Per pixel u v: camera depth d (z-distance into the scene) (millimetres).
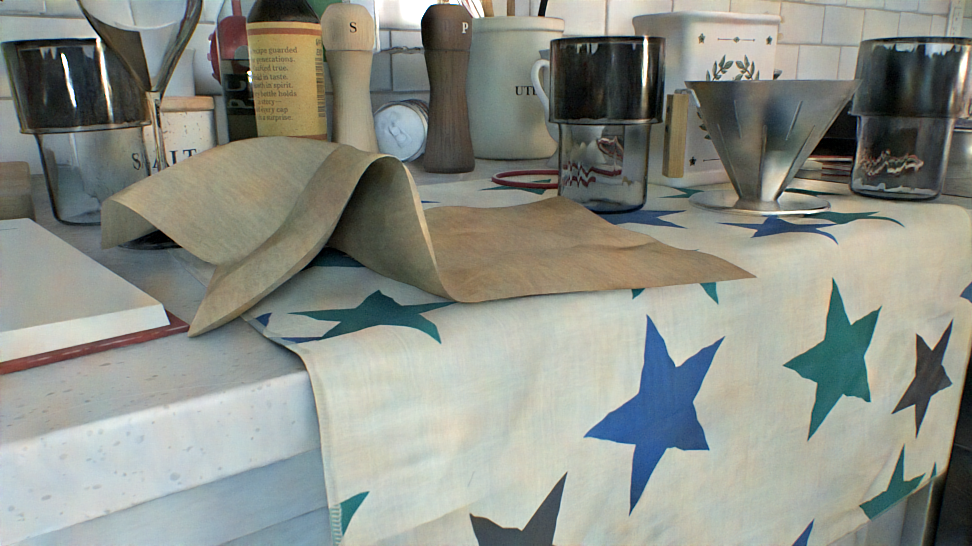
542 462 301
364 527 251
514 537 297
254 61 585
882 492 492
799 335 402
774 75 916
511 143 836
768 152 488
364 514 251
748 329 375
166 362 247
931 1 1663
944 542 642
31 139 710
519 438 291
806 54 1427
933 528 653
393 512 258
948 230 489
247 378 233
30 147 711
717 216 493
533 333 288
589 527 331
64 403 216
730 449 390
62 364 246
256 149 374
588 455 319
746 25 609
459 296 304
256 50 580
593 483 326
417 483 263
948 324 496
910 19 1627
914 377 481
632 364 325
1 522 194
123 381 231
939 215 490
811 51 1434
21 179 542
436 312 286
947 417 531
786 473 423
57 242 373
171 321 279
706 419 369
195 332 266
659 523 365
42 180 698
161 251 406
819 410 423
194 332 266
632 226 462
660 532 367
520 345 284
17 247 360
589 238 410
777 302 384
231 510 265
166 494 219
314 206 285
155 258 391
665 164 520
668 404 347
